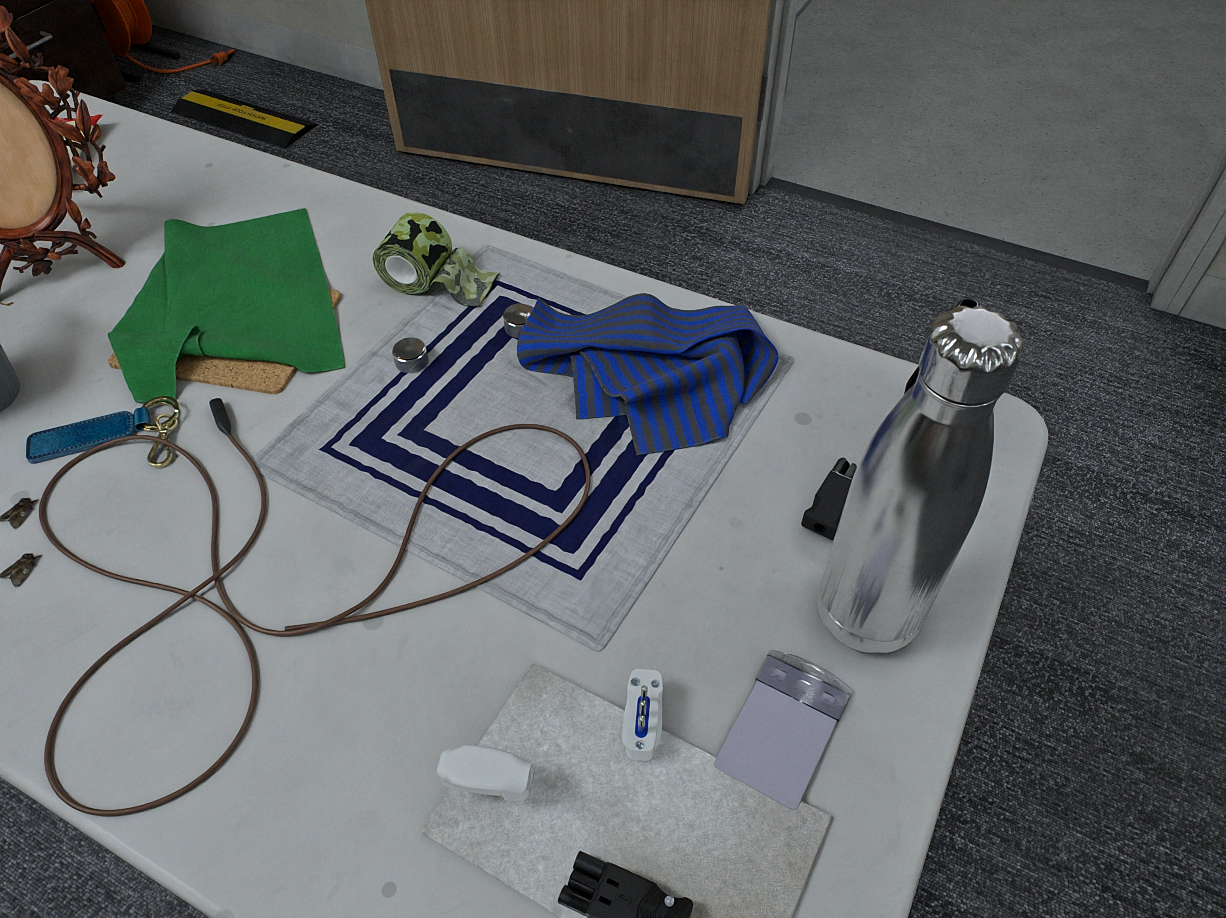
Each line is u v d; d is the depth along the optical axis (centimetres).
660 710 57.0
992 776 129.1
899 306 193.4
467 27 201.0
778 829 52.6
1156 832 124.0
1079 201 216.9
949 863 121.7
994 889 119.6
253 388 75.8
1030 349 184.7
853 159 229.2
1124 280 197.7
